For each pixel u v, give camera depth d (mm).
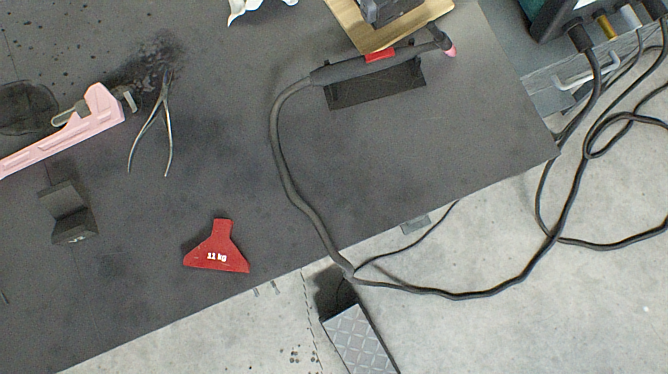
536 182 1649
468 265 1602
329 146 788
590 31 1088
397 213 761
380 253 1622
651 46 1731
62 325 747
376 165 778
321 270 1619
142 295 751
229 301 1611
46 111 820
